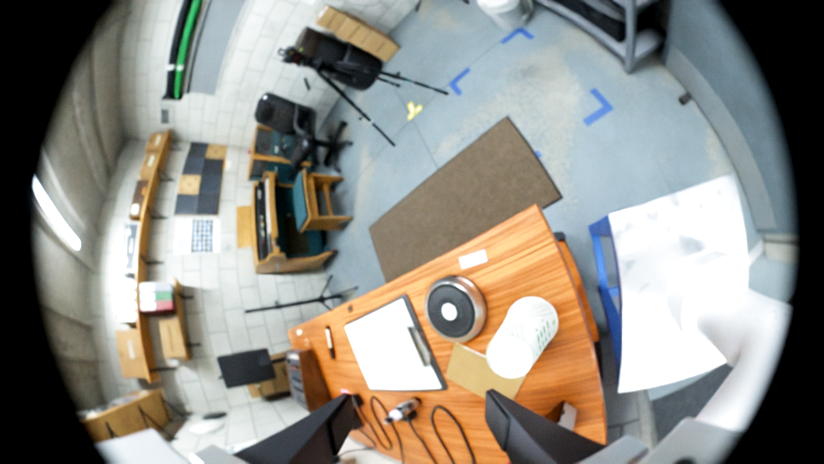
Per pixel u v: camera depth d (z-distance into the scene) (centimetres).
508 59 106.6
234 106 185.0
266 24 118.2
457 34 129.8
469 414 33.6
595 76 72.8
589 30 59.6
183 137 167.8
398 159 174.8
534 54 94.4
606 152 77.4
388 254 183.0
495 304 31.8
